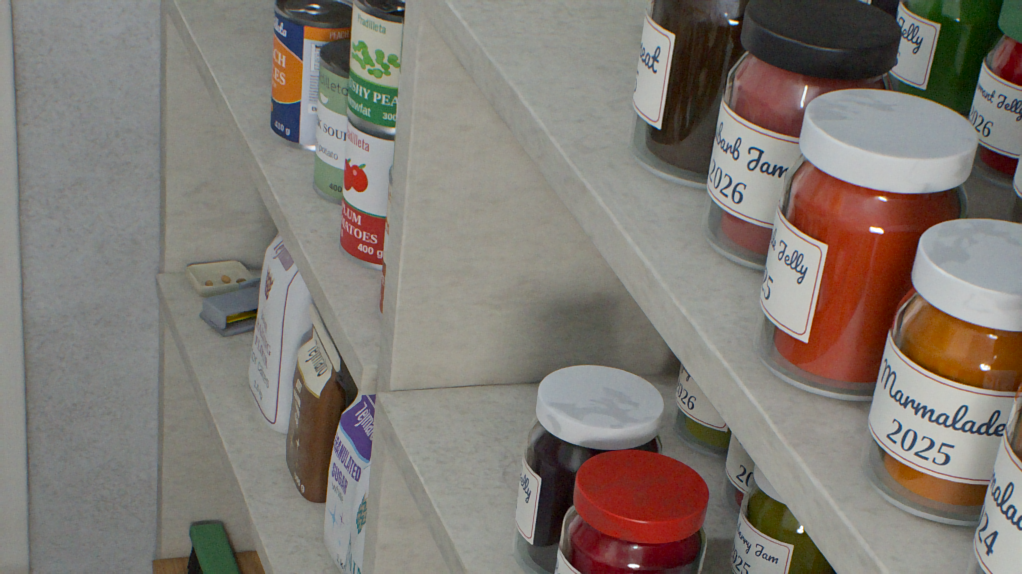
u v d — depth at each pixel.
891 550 0.805
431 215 1.389
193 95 2.135
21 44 2.093
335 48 1.665
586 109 1.119
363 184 1.565
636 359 1.508
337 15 1.722
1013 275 0.781
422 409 1.439
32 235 2.205
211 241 2.231
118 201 2.217
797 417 0.880
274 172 1.714
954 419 0.796
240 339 2.138
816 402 0.892
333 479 1.809
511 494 1.365
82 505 2.409
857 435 0.873
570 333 1.477
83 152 2.175
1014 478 0.729
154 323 2.309
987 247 0.799
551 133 1.089
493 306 1.444
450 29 1.222
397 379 1.453
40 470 2.367
